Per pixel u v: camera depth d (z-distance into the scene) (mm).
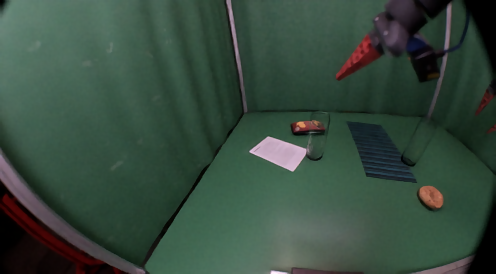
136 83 261
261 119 853
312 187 380
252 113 964
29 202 74
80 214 153
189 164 458
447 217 132
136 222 263
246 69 852
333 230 260
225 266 244
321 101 801
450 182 187
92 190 182
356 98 701
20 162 77
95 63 176
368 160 403
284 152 545
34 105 95
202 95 520
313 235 265
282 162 499
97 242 168
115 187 227
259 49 758
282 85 828
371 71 587
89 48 159
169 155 368
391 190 282
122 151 245
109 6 164
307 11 558
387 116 623
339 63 640
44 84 104
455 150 252
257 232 303
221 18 609
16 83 65
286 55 720
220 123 653
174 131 387
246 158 557
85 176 173
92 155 187
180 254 274
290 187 399
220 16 595
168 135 365
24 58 67
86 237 145
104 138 210
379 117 631
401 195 256
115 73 217
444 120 376
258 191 410
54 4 78
